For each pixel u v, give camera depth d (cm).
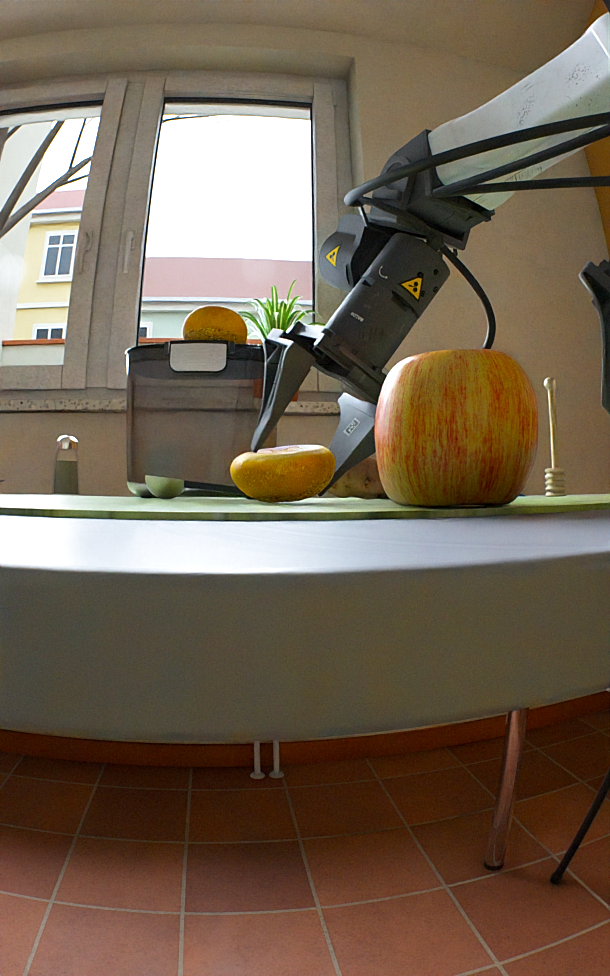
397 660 7.0
